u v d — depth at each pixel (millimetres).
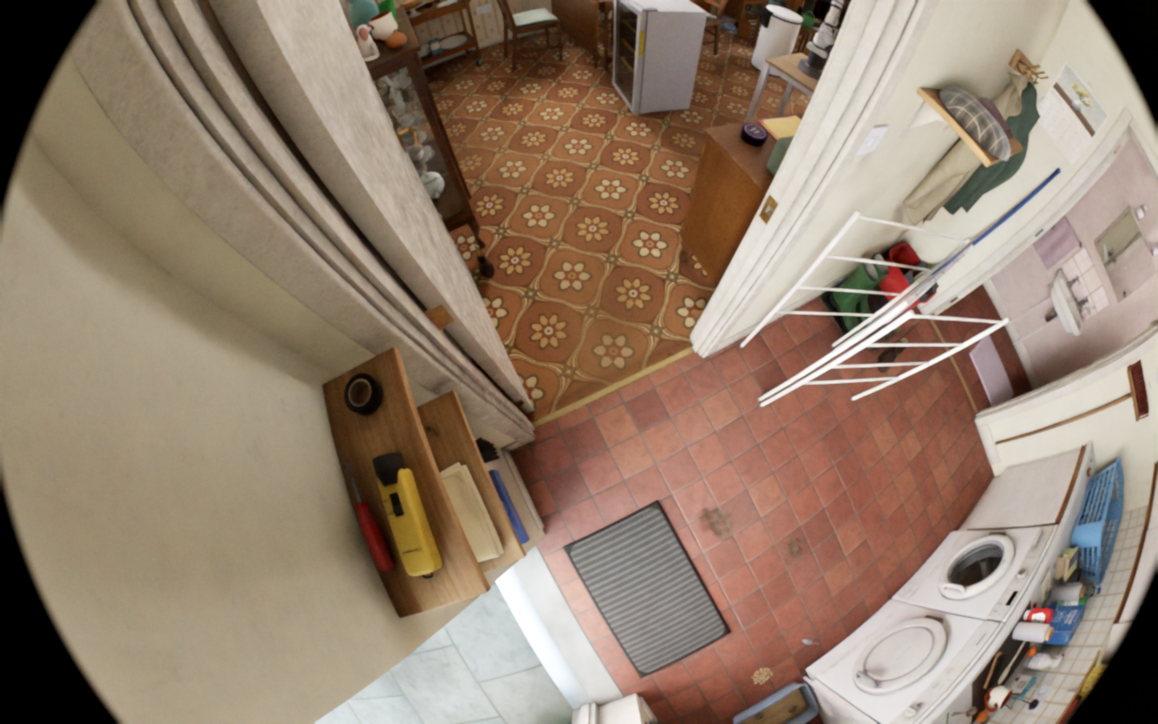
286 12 195
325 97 310
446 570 379
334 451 425
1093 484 494
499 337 1826
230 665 105
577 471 1619
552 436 1676
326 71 335
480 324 1165
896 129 586
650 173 2207
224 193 186
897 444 1593
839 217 945
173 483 149
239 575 174
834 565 1406
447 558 385
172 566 110
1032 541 687
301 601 227
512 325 1862
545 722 1172
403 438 435
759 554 1460
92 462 71
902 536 1414
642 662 1292
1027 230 901
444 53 2497
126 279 138
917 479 1515
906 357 1764
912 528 1422
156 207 148
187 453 178
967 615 727
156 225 158
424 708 1166
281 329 370
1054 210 686
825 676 1052
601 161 2249
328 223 324
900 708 564
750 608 1367
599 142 2318
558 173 2216
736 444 1642
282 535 255
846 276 1853
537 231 2058
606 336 1834
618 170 2217
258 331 347
